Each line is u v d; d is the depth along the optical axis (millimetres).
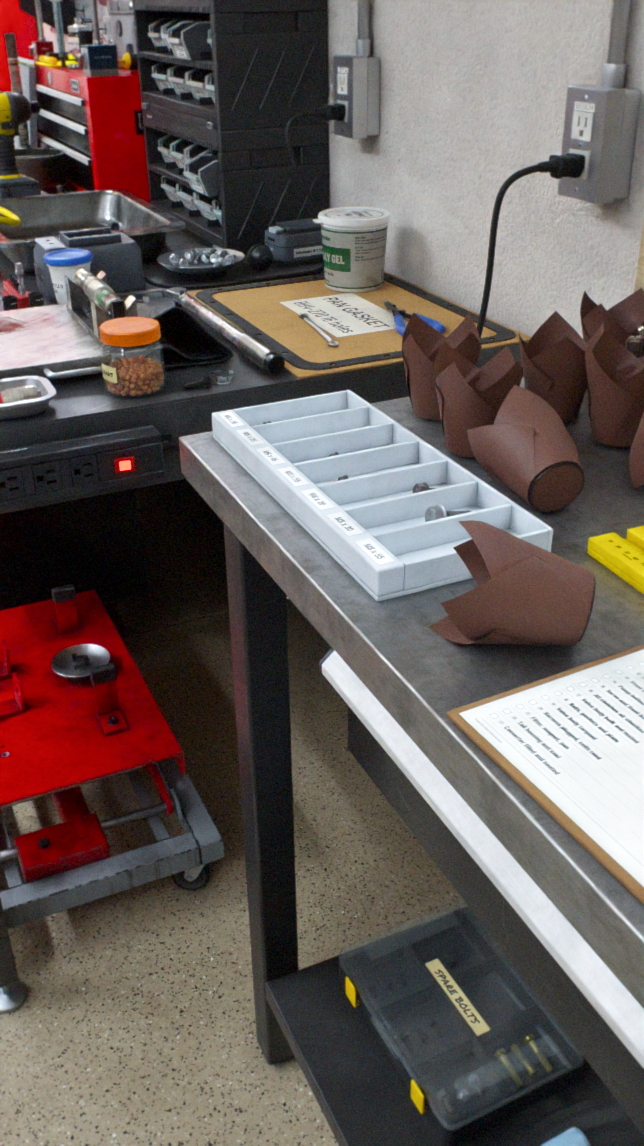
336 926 1650
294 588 825
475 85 1399
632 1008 516
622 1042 562
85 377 1284
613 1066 576
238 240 1832
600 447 1003
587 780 580
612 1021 520
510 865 601
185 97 1910
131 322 1213
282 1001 1316
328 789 1931
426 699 654
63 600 1875
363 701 745
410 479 909
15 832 1845
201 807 1710
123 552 2159
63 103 2333
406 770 689
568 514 878
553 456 850
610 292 1243
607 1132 1160
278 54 1722
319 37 1737
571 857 535
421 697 657
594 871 526
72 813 1664
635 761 594
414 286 1625
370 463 945
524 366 1039
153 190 2170
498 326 1430
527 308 1400
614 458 979
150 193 2175
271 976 1344
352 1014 1298
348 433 981
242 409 1036
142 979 1567
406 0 1507
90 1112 1383
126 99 2126
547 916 570
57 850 1595
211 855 1650
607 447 1002
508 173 1375
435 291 1607
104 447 1159
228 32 1675
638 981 499
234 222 1815
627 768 589
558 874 546
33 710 1708
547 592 667
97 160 2155
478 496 882
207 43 1766
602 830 546
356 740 828
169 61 1889
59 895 1557
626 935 500
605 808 561
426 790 668
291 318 1487
